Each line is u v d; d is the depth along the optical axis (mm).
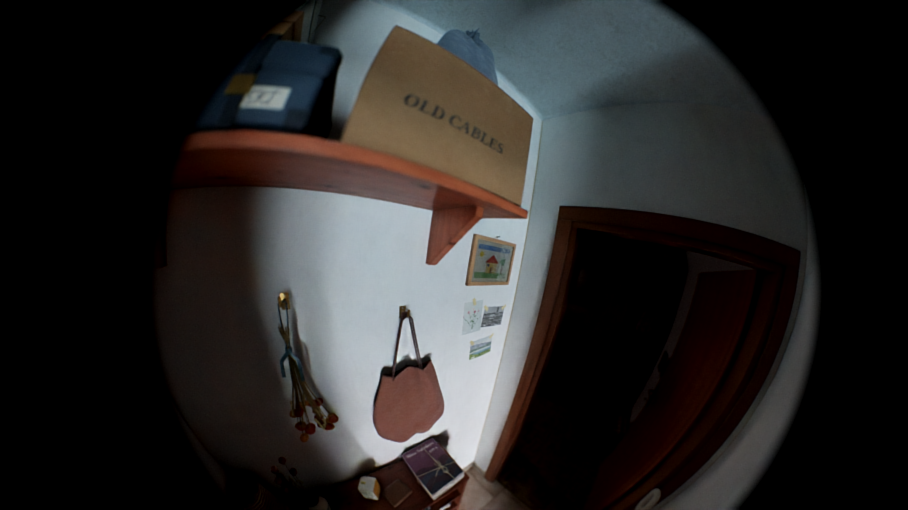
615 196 584
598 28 187
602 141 578
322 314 381
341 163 175
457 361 788
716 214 322
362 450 522
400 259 505
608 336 3807
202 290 141
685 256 1730
